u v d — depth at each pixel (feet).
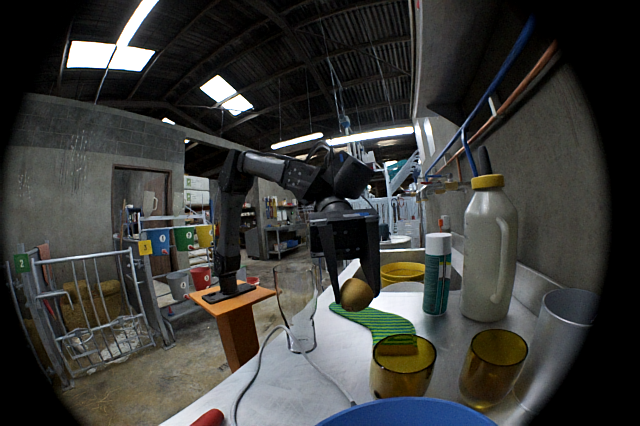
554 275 0.545
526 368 0.286
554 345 0.200
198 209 13.520
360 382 0.700
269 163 1.380
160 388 2.555
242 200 1.800
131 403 1.808
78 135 4.500
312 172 1.193
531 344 0.323
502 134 1.097
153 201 10.089
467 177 2.185
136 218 12.175
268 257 17.032
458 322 0.967
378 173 19.131
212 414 0.448
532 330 0.540
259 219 16.785
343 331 1.192
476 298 1.179
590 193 0.273
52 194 3.651
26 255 1.270
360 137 9.965
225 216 1.767
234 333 1.786
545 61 0.293
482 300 1.115
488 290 1.227
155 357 3.584
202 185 12.380
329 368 0.835
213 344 4.738
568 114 0.316
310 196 1.220
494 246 1.482
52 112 3.010
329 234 0.814
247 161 1.531
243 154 1.544
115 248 6.384
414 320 1.158
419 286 2.274
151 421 1.604
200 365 3.701
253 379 0.746
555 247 0.566
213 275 7.059
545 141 0.577
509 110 0.885
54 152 3.542
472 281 1.502
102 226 5.886
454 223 3.018
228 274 1.930
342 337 1.121
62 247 4.011
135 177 13.483
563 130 0.392
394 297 1.604
